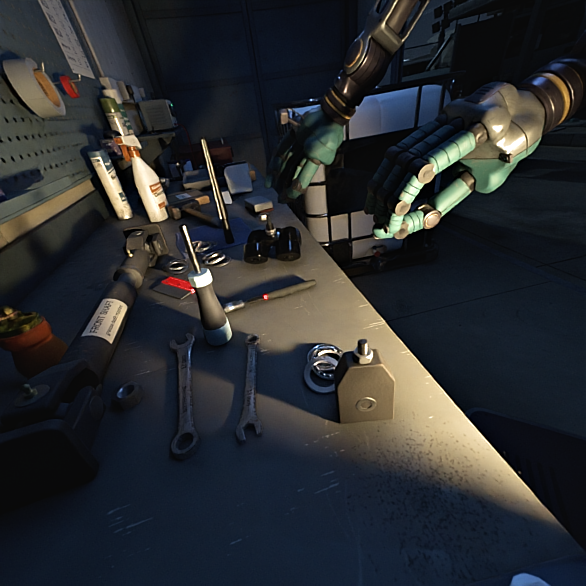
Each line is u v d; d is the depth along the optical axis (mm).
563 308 1792
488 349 1594
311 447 328
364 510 276
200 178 1750
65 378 353
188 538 278
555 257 2256
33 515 318
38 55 1083
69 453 308
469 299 1960
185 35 3328
